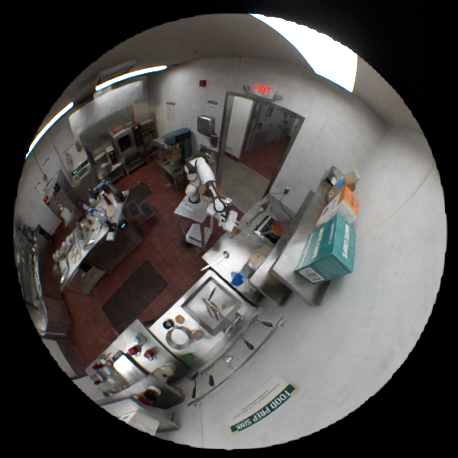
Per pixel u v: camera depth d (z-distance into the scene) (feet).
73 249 3.445
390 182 1.068
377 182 1.562
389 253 0.774
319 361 0.730
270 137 14.745
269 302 3.457
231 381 1.367
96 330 3.891
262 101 3.492
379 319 0.467
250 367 1.495
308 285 1.758
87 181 5.828
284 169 5.182
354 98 1.231
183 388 1.755
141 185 9.383
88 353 2.453
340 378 0.329
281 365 1.105
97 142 5.766
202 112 5.456
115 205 4.943
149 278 6.495
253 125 10.393
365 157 2.378
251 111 7.576
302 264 1.709
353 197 1.709
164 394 1.146
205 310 4.616
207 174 3.229
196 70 3.259
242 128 9.231
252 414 0.431
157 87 5.099
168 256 7.301
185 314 3.630
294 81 2.143
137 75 3.050
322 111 2.455
